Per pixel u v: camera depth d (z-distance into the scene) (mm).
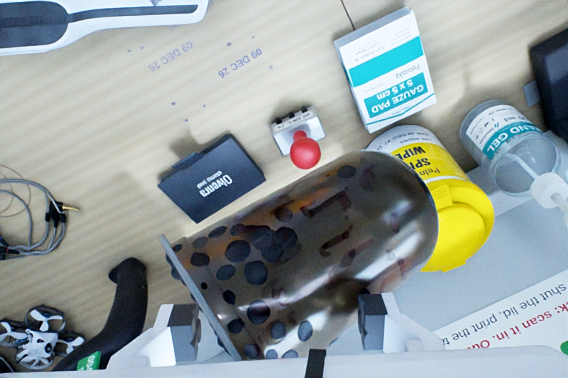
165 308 206
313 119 553
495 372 159
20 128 536
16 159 555
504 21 561
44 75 508
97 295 691
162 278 693
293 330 203
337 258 209
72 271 659
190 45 517
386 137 601
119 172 587
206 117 566
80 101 531
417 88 559
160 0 437
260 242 207
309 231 210
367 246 214
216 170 588
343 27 533
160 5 444
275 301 199
